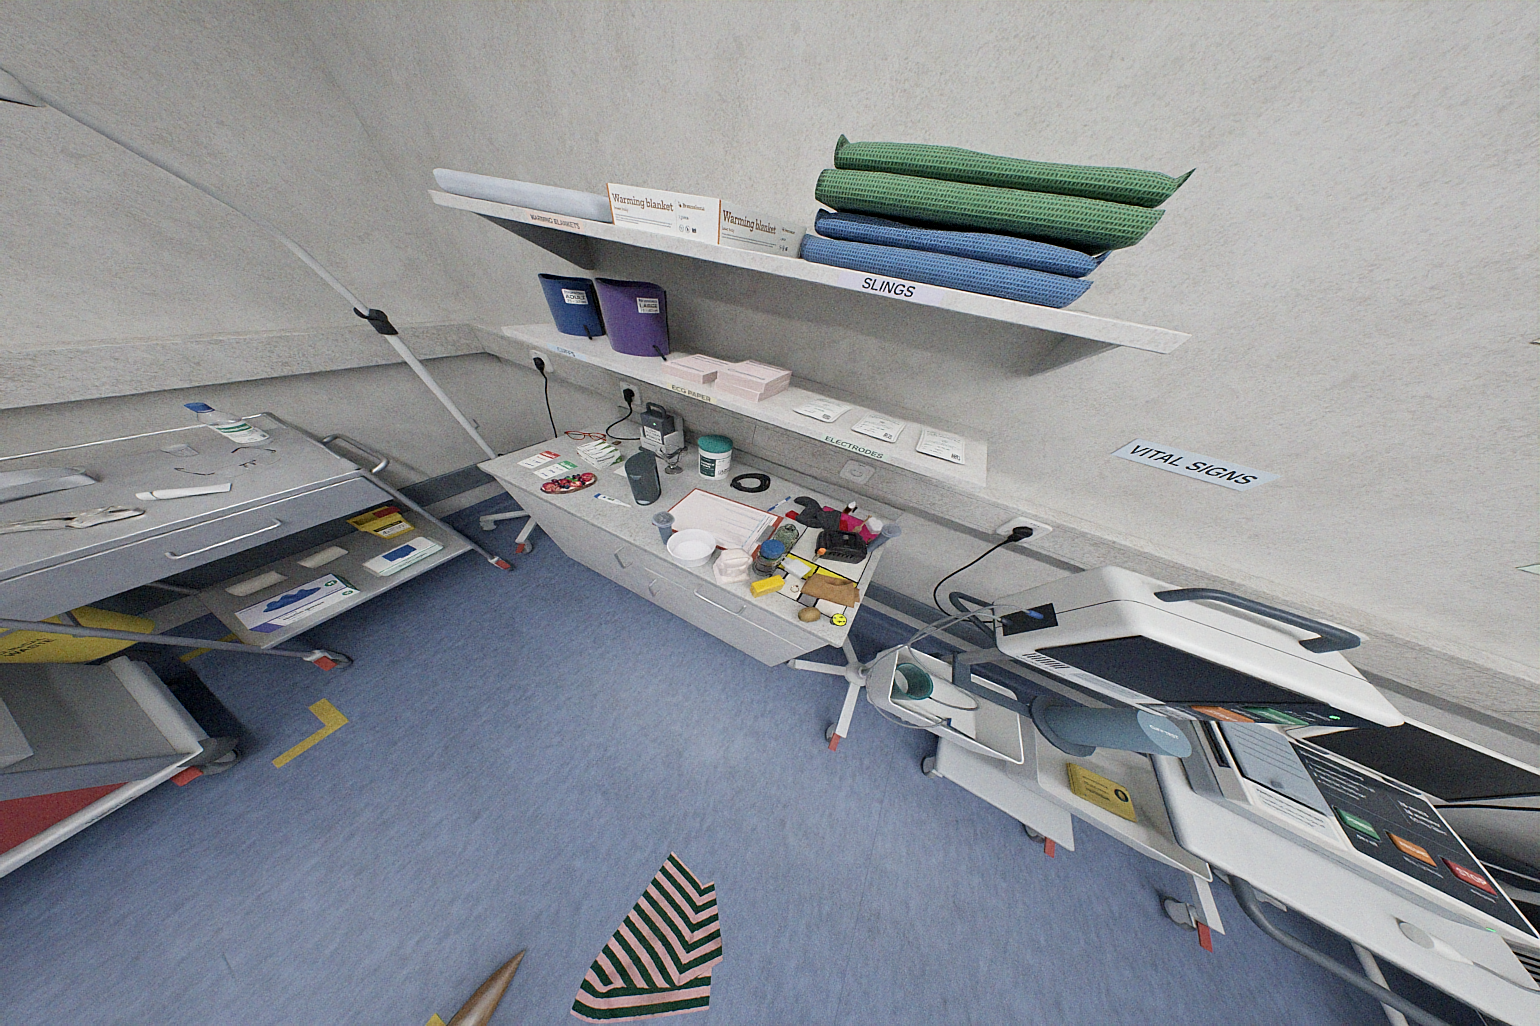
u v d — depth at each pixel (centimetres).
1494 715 58.6
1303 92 30.4
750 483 102.2
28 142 56.6
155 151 64.6
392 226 93.7
